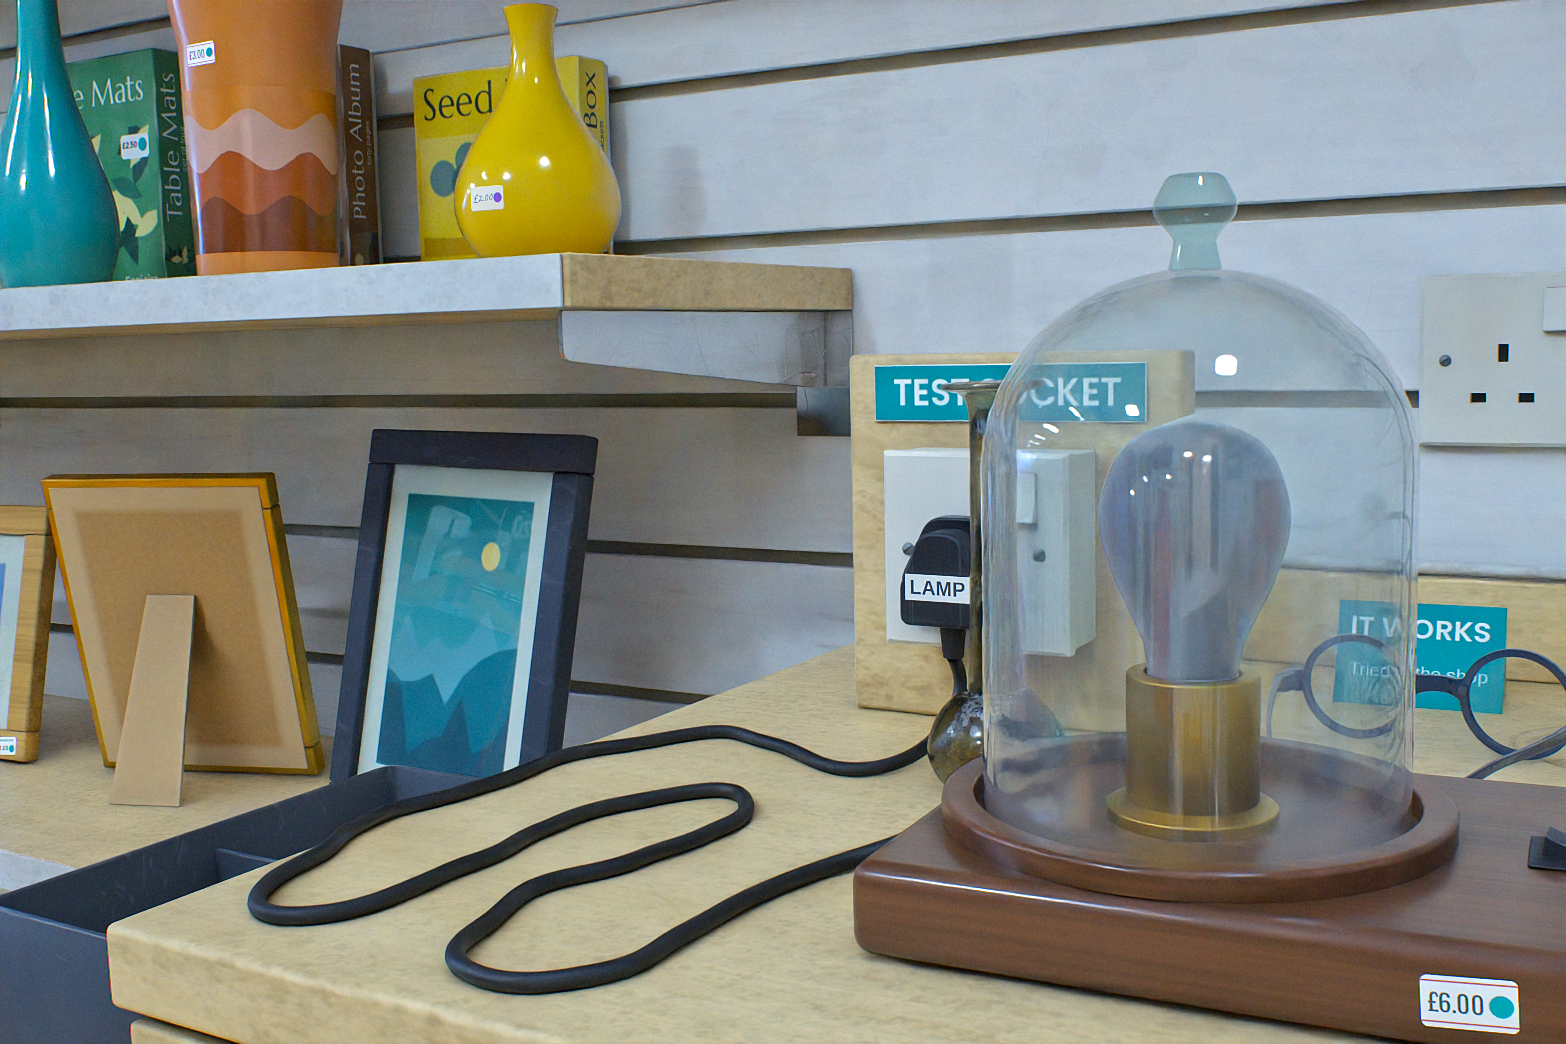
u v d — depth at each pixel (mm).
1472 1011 377
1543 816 475
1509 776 623
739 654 1036
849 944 468
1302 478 845
